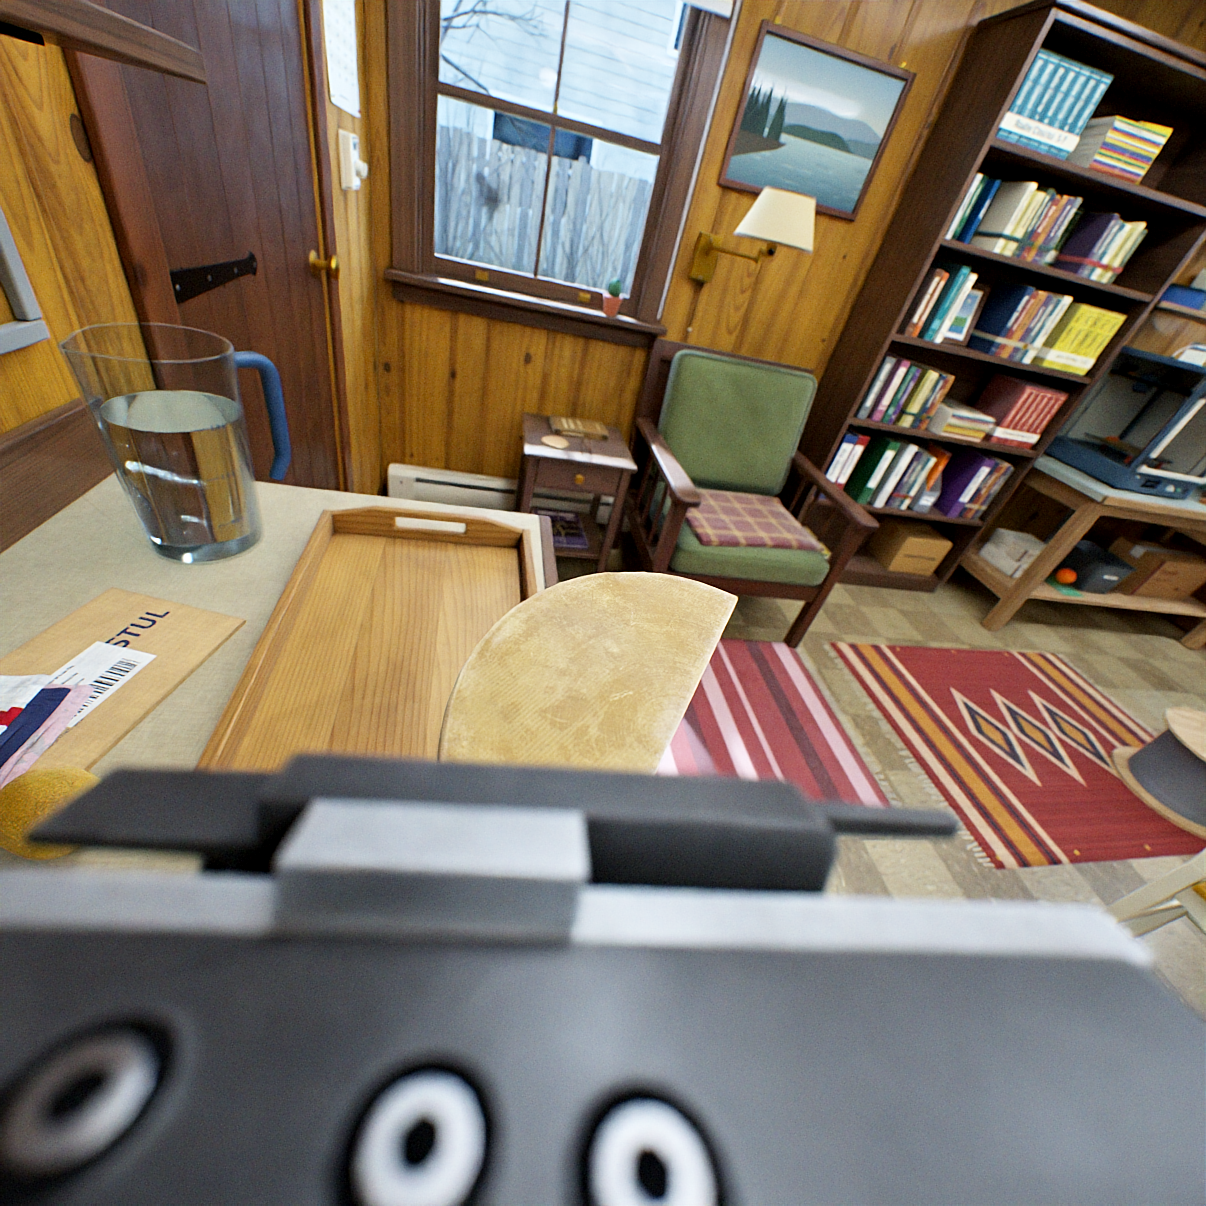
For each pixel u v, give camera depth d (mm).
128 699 389
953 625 2551
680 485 1683
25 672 390
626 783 50
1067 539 2265
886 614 2506
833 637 2259
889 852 1462
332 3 1234
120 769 51
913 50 1677
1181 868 1055
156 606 466
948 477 2488
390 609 517
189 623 458
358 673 446
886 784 1658
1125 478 2179
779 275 2032
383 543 603
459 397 2175
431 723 421
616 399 2255
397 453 2291
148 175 670
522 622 174
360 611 507
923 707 1994
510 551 643
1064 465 2398
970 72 1660
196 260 791
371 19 1504
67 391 569
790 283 2054
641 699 159
